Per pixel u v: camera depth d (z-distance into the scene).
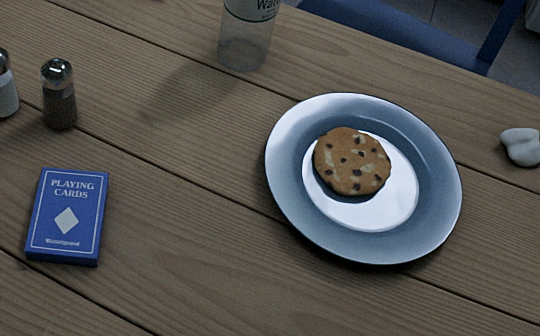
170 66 0.725
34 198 0.585
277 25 0.783
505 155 0.628
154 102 0.683
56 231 0.539
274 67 0.727
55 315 0.497
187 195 0.593
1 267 0.529
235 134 0.652
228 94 0.695
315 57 0.741
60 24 0.775
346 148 0.619
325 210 0.575
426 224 0.548
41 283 0.519
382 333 0.484
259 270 0.533
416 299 0.507
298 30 0.777
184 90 0.698
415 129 0.635
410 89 0.704
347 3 1.266
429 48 1.168
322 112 0.654
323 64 0.733
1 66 0.609
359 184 0.582
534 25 1.806
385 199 0.584
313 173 0.609
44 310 0.500
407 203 0.580
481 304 0.503
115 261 0.538
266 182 0.606
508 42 1.840
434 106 0.683
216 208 0.583
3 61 0.612
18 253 0.540
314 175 0.607
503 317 0.488
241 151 0.635
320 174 0.600
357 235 0.543
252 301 0.510
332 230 0.546
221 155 0.631
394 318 0.494
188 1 0.814
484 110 0.678
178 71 0.720
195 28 0.775
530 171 0.611
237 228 0.566
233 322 0.496
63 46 0.745
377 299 0.509
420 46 1.172
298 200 0.571
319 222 0.553
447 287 0.515
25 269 0.529
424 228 0.545
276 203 0.588
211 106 0.681
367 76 0.719
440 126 0.661
